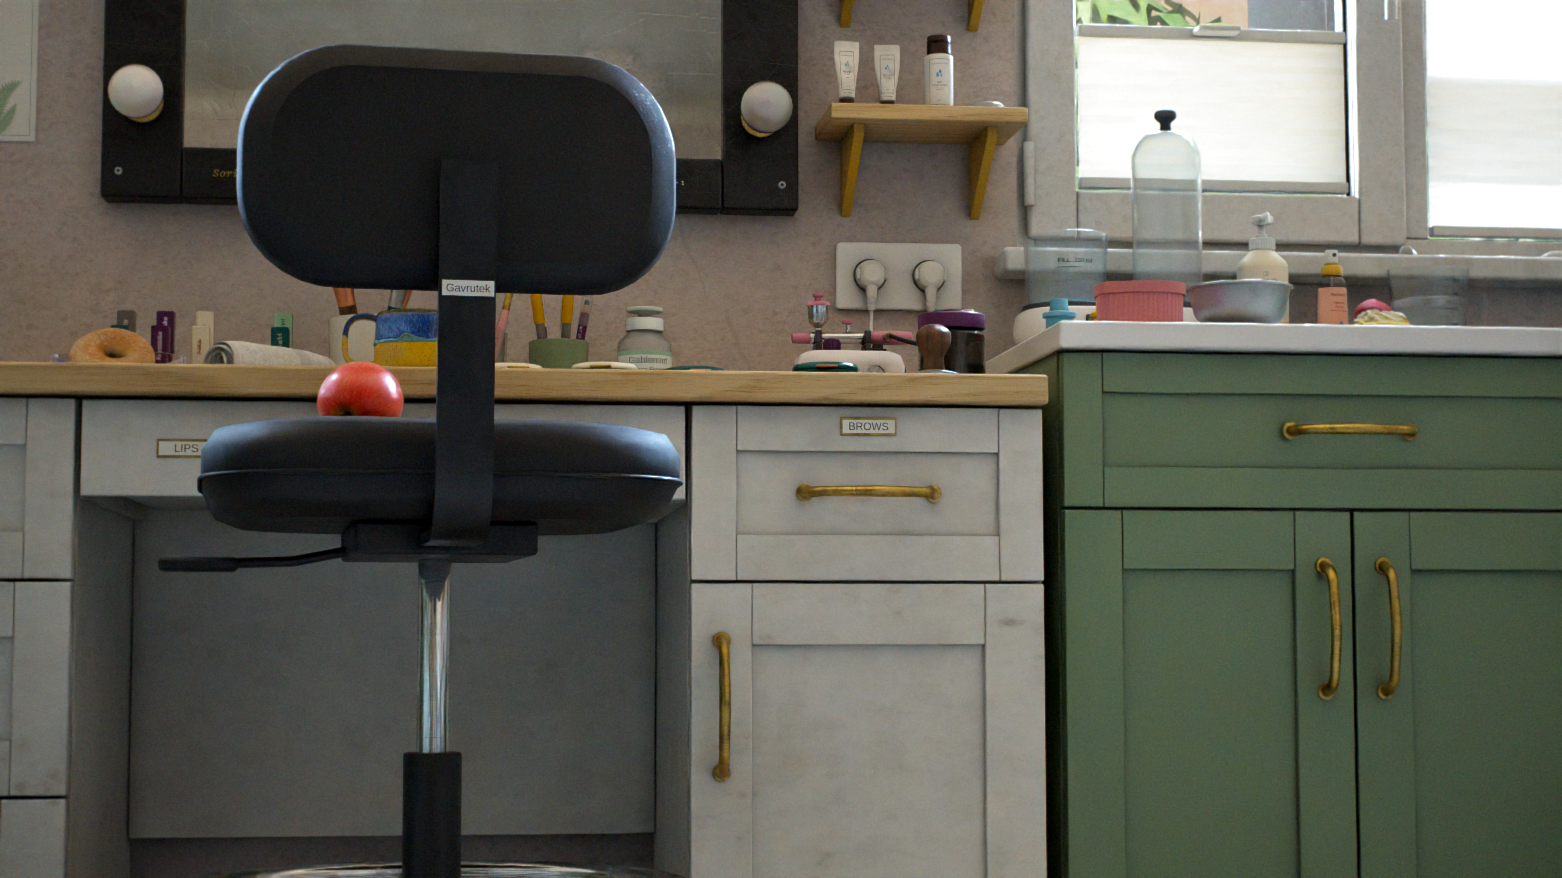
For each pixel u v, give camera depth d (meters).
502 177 1.965
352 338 2.743
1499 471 2.600
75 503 2.400
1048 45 3.148
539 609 2.850
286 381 2.402
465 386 1.933
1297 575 2.565
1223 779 2.544
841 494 2.440
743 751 2.441
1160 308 2.597
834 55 2.926
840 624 2.464
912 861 2.459
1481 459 2.606
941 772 2.470
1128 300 2.600
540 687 2.842
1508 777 2.580
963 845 2.466
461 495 1.934
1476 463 2.605
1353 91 3.207
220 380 2.394
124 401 2.399
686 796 2.454
